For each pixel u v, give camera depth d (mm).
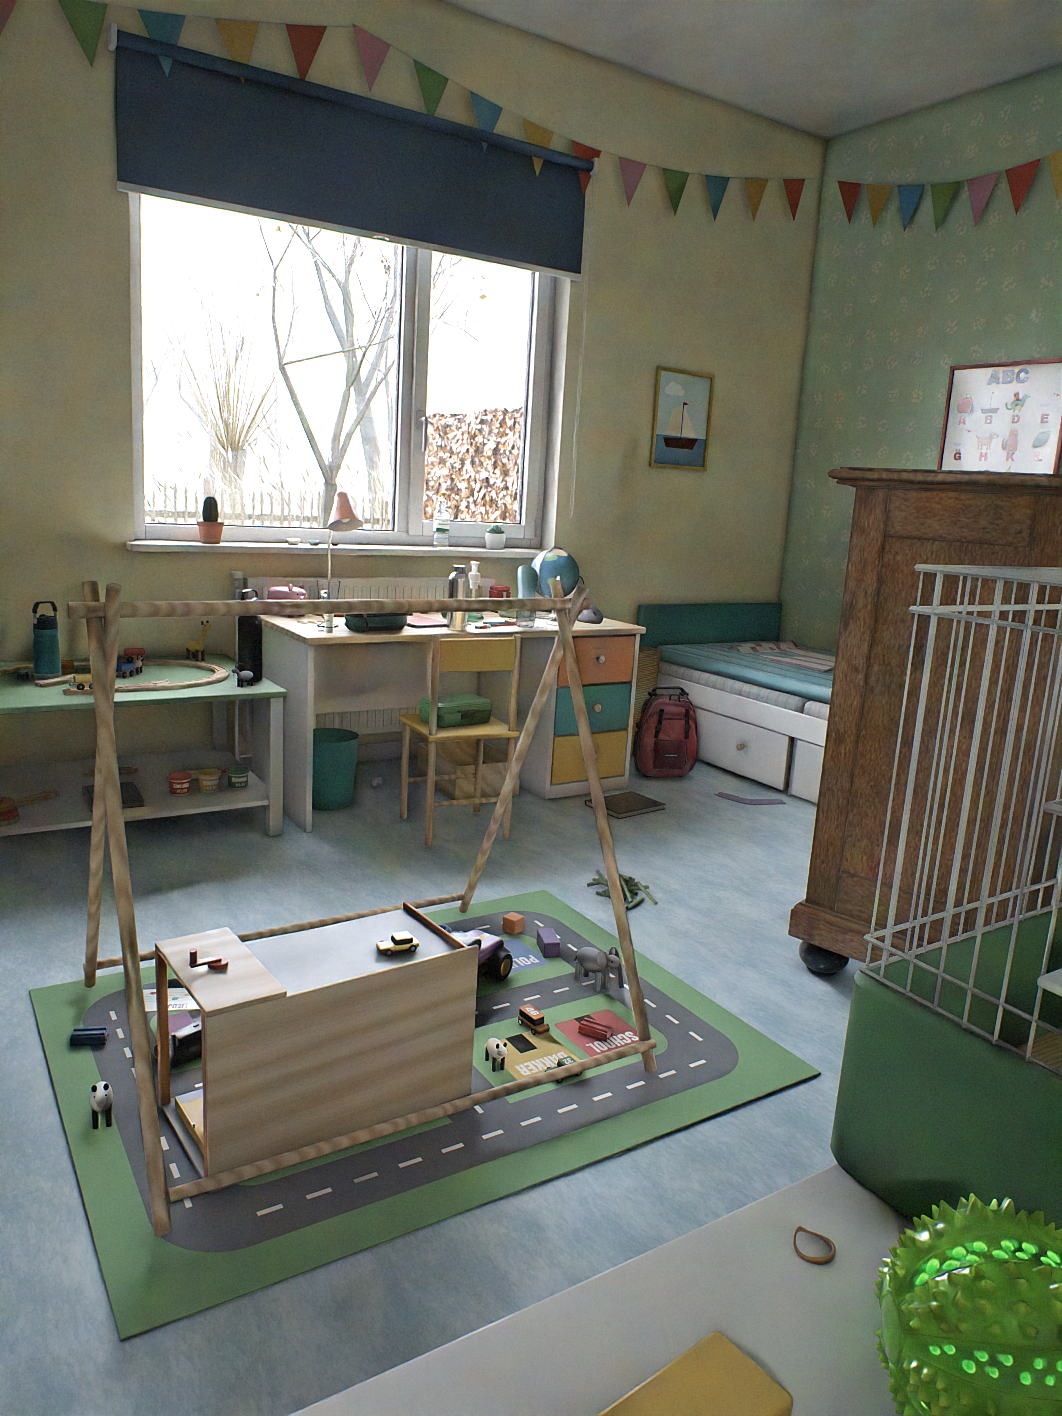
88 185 3001
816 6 3331
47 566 3160
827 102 4125
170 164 3096
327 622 3032
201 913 2468
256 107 3200
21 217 2924
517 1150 1637
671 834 3269
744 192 4356
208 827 3075
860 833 2224
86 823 2739
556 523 4178
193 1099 1703
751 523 4783
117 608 1542
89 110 2960
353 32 3326
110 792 1492
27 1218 1422
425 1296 1332
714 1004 2158
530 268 3840
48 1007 1980
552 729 3515
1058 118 3641
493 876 2823
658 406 4331
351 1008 1578
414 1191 1525
